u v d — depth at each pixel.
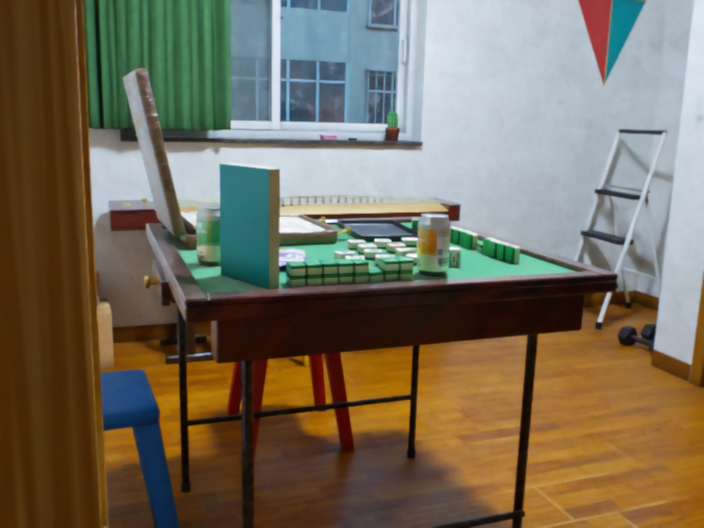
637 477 2.193
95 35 2.984
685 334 3.047
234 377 2.469
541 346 3.477
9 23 0.185
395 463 2.246
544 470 2.224
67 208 0.199
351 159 3.576
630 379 3.050
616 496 2.077
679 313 3.074
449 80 3.674
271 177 1.249
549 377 3.050
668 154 4.091
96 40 2.992
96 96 3.026
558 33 3.840
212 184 3.362
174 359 3.086
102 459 0.969
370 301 1.271
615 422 2.600
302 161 3.491
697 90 2.926
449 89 3.684
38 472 0.210
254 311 1.199
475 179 3.843
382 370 3.083
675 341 3.102
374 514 1.950
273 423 2.517
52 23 0.188
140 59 3.045
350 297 1.258
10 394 0.203
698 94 2.922
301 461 2.242
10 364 0.202
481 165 3.839
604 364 3.236
